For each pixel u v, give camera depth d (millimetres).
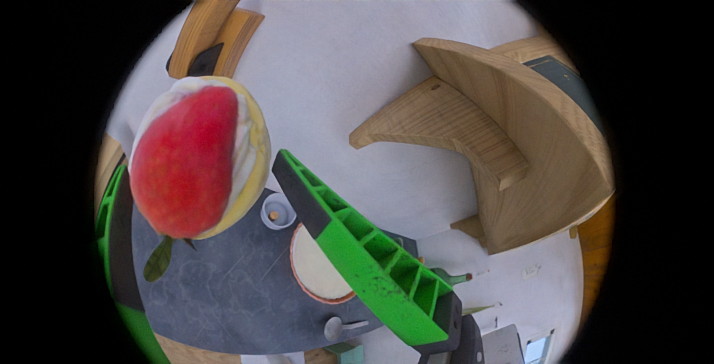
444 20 61
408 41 107
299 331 276
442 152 294
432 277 62
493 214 244
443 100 124
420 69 143
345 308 405
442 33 82
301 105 197
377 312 50
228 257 244
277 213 342
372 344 859
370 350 839
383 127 186
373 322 451
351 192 433
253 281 264
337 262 55
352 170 349
